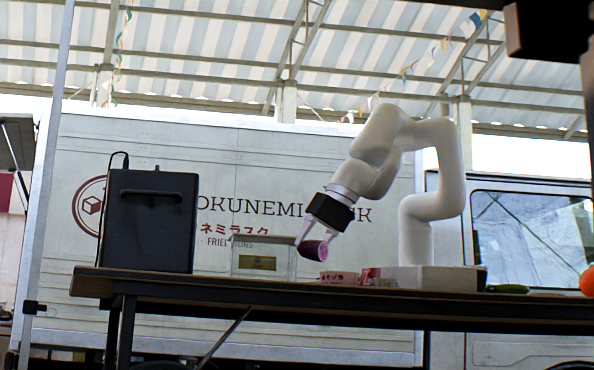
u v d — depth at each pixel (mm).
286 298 1904
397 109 2190
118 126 4727
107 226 2048
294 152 4702
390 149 2106
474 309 1904
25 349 2500
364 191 2059
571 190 4756
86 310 4357
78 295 2399
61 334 4302
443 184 2080
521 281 5810
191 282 1899
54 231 4502
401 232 2148
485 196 5256
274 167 4667
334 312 2356
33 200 4553
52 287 4391
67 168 4630
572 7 437
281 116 16953
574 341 4365
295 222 4561
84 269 1902
